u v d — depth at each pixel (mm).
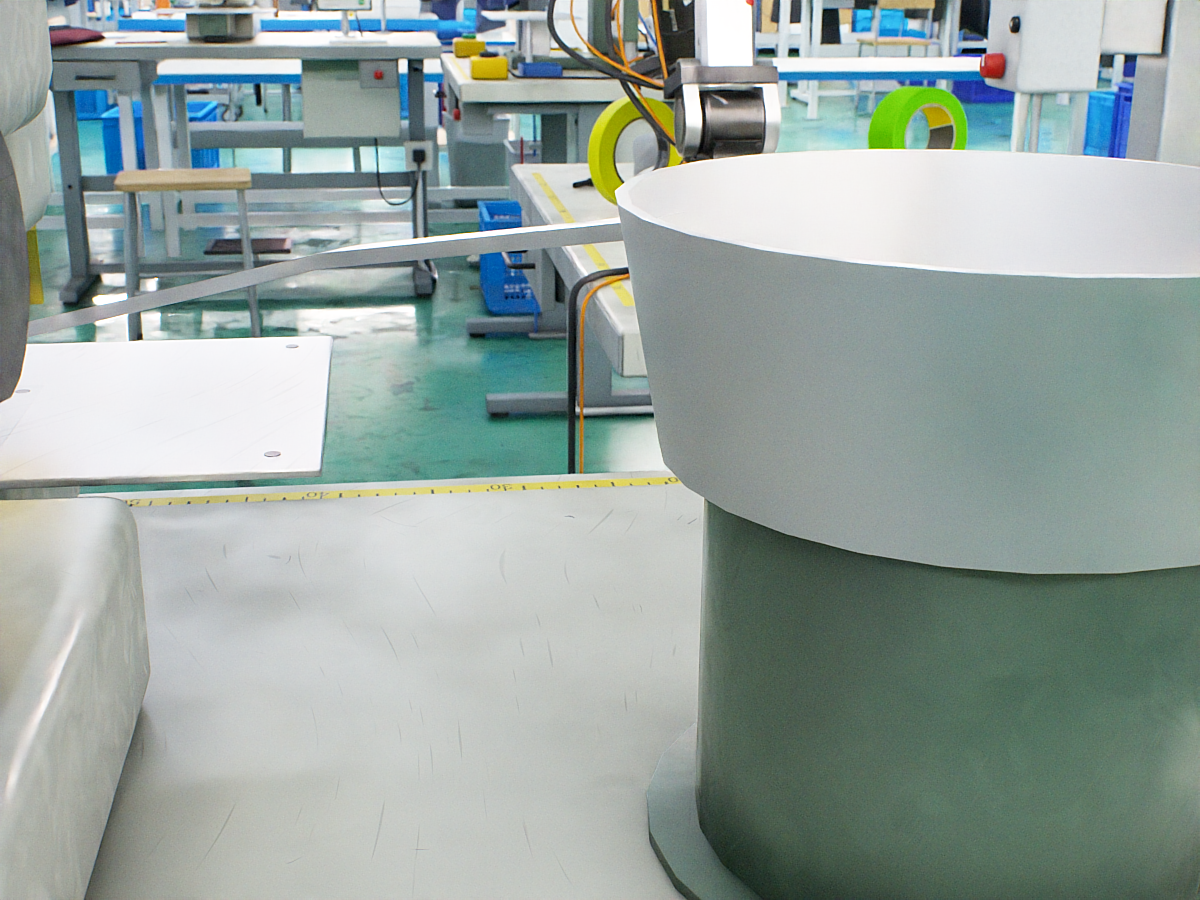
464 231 5817
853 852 449
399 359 4033
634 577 730
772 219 553
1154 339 360
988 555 391
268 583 720
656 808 526
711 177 534
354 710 602
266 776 554
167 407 680
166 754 568
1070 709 421
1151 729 432
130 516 582
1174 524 389
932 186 568
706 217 531
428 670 635
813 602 436
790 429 400
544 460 3257
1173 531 390
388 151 8005
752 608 457
